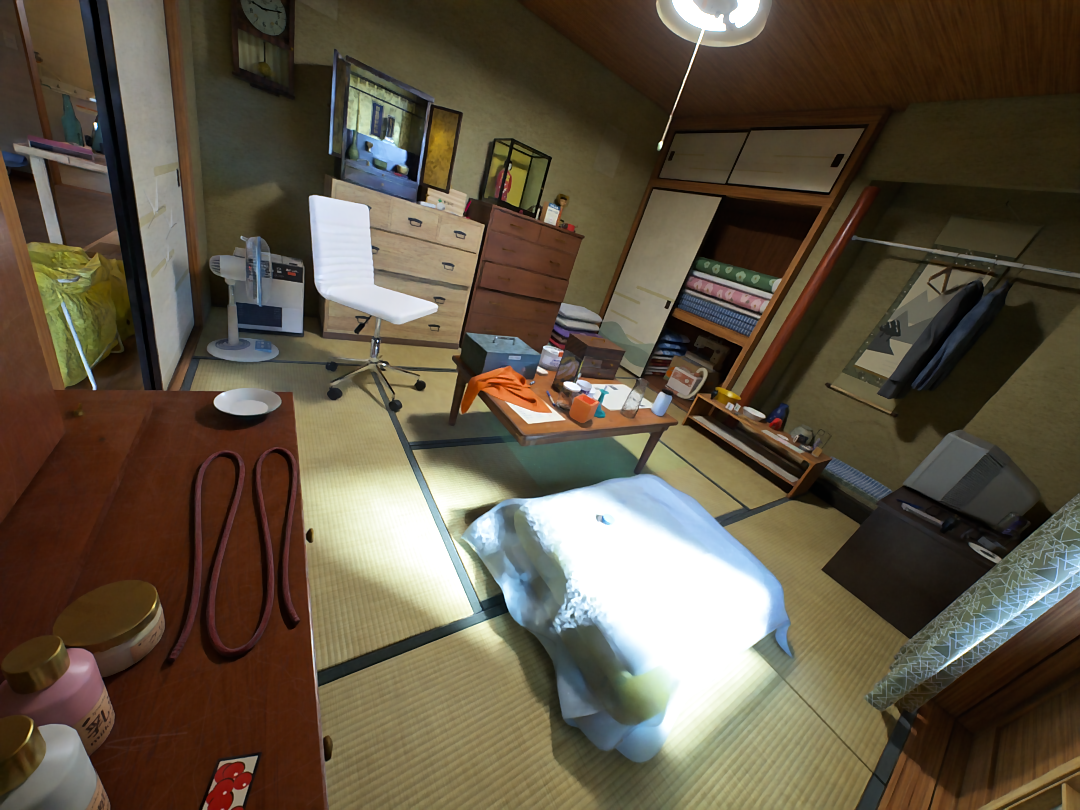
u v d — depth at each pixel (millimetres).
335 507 1368
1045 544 1009
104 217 3574
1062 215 2204
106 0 1050
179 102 1780
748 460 2917
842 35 1941
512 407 1607
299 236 2633
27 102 3747
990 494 1762
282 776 336
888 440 2830
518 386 1756
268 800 321
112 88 1126
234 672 390
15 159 3777
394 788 779
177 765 324
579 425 1645
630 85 3282
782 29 2037
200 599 440
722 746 1036
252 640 413
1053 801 641
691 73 2769
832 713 1221
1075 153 1823
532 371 1942
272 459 666
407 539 1336
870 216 2765
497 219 2823
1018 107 1962
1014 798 679
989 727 1257
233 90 2137
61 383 744
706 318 3569
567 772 886
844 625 1601
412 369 2594
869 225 2827
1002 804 691
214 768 328
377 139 2548
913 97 2233
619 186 3741
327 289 1840
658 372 4350
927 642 1189
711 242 4221
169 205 1690
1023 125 1949
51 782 228
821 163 2679
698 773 962
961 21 1642
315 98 2323
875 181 2553
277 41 2045
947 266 2567
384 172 2380
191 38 1968
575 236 3244
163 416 681
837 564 1855
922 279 2666
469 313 3105
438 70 2558
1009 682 1253
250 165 2327
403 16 2337
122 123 1168
